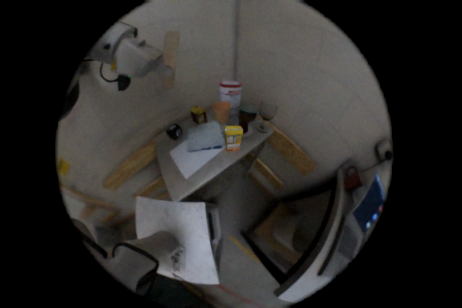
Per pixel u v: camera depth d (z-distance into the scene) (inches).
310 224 13.13
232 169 36.75
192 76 14.33
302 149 15.99
